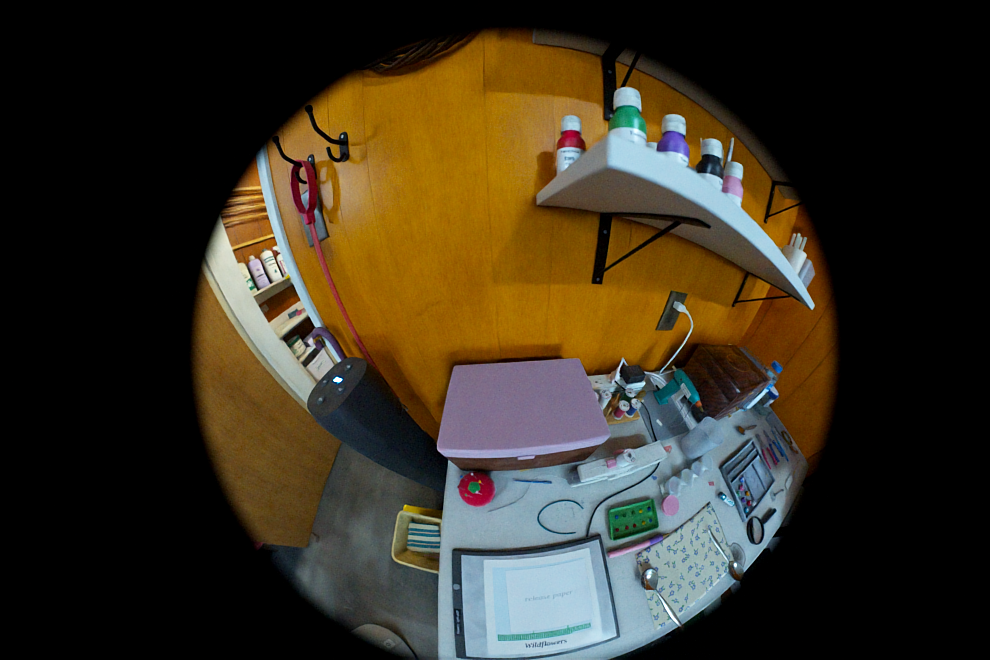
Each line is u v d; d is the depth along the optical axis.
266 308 0.490
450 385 0.294
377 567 0.344
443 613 0.077
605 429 0.222
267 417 0.351
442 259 0.262
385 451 0.254
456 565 0.146
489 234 0.242
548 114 0.112
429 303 0.313
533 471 0.286
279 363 0.488
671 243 0.234
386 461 0.262
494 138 0.139
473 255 0.263
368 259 0.236
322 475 0.608
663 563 0.107
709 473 0.201
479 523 0.210
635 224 0.222
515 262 0.276
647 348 0.418
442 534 0.189
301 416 0.584
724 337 0.405
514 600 0.104
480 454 0.214
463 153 0.151
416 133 0.115
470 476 0.249
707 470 0.208
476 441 0.218
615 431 0.335
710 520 0.127
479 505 0.218
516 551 0.171
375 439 0.234
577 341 0.392
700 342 0.415
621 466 0.214
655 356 0.441
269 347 0.422
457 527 0.201
